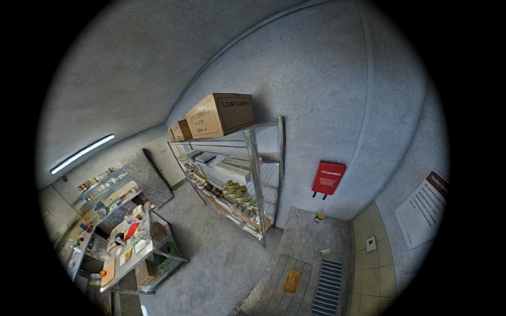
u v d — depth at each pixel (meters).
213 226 1.613
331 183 0.459
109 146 1.197
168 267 0.723
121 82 0.258
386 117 0.141
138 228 0.718
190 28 0.187
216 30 0.246
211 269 0.884
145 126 1.703
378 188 0.256
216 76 0.603
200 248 1.205
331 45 0.151
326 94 0.301
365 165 0.296
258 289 0.310
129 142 1.673
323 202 0.597
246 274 0.797
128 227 0.747
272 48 0.303
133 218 0.921
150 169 1.897
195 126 0.520
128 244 0.516
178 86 0.778
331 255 0.348
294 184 0.715
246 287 0.634
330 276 0.224
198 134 0.545
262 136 0.682
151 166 1.932
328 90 0.284
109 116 0.448
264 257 0.980
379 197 0.243
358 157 0.315
